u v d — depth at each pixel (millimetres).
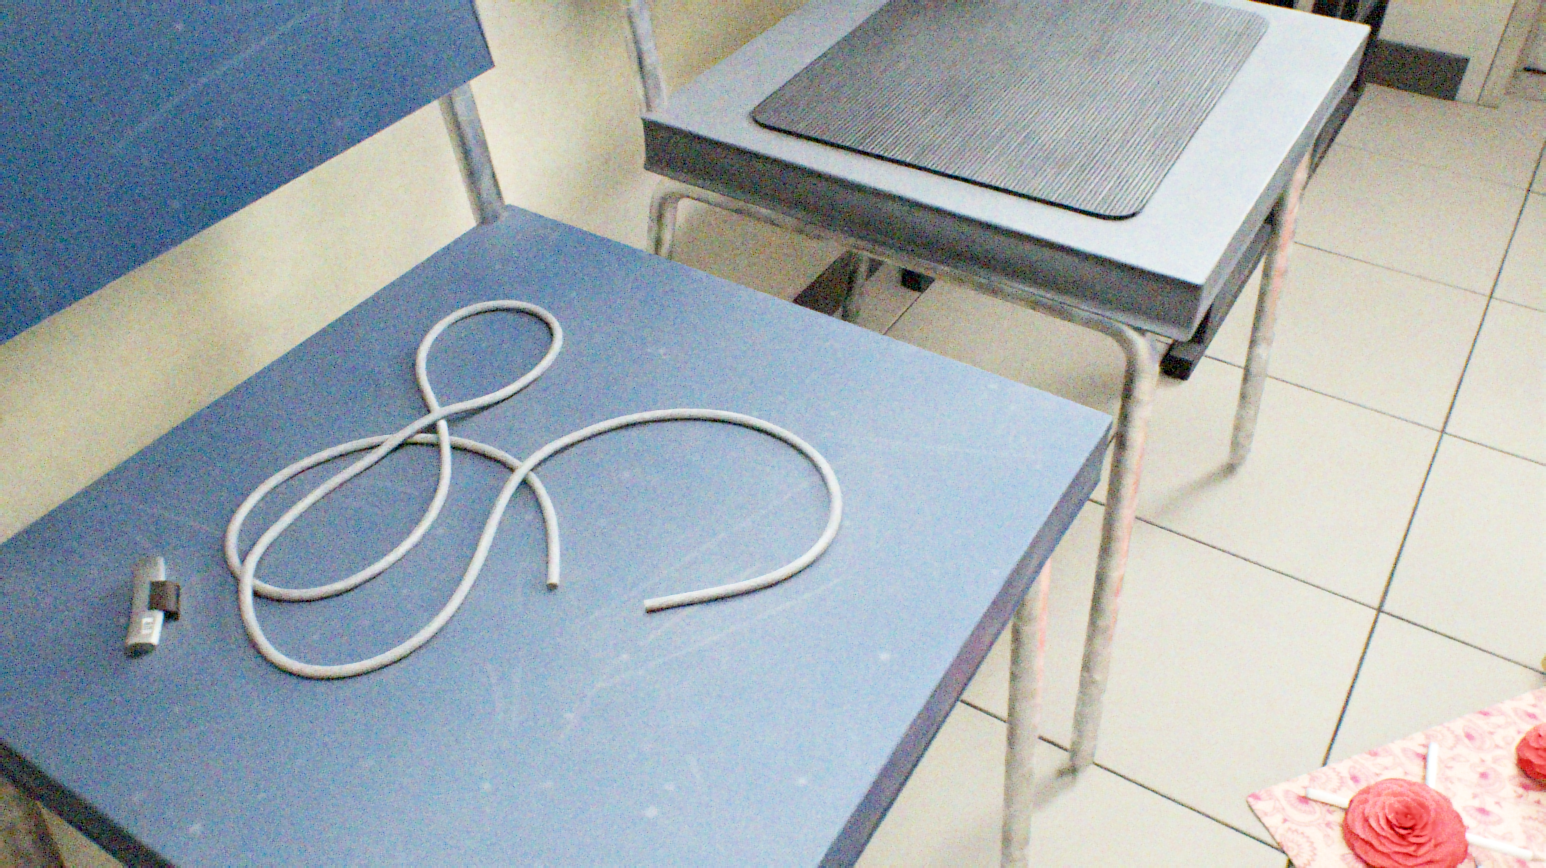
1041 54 1003
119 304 730
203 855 488
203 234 762
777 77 985
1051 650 1183
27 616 579
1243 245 874
